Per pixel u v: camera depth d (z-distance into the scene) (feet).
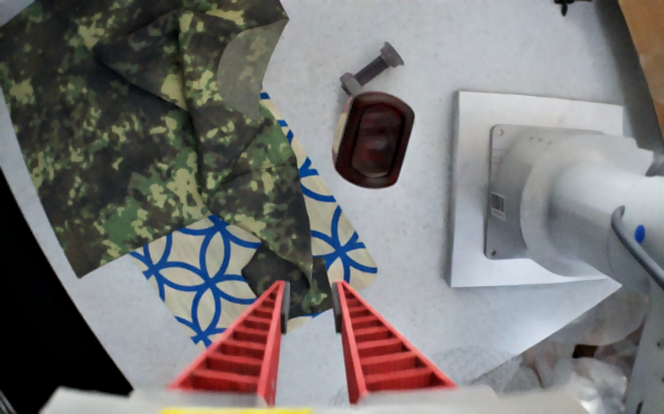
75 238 1.473
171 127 1.410
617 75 1.465
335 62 1.420
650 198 0.809
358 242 1.517
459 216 1.476
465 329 1.612
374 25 1.403
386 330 0.459
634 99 1.484
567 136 1.207
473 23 1.414
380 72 1.381
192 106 1.325
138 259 1.492
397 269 1.555
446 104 1.460
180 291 1.519
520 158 1.306
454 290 1.580
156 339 1.563
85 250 1.482
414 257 1.550
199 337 1.554
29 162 1.413
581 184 1.079
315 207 1.489
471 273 1.515
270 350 0.405
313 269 1.519
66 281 1.507
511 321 1.617
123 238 1.467
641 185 0.873
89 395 0.240
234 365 0.384
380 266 1.550
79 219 1.461
